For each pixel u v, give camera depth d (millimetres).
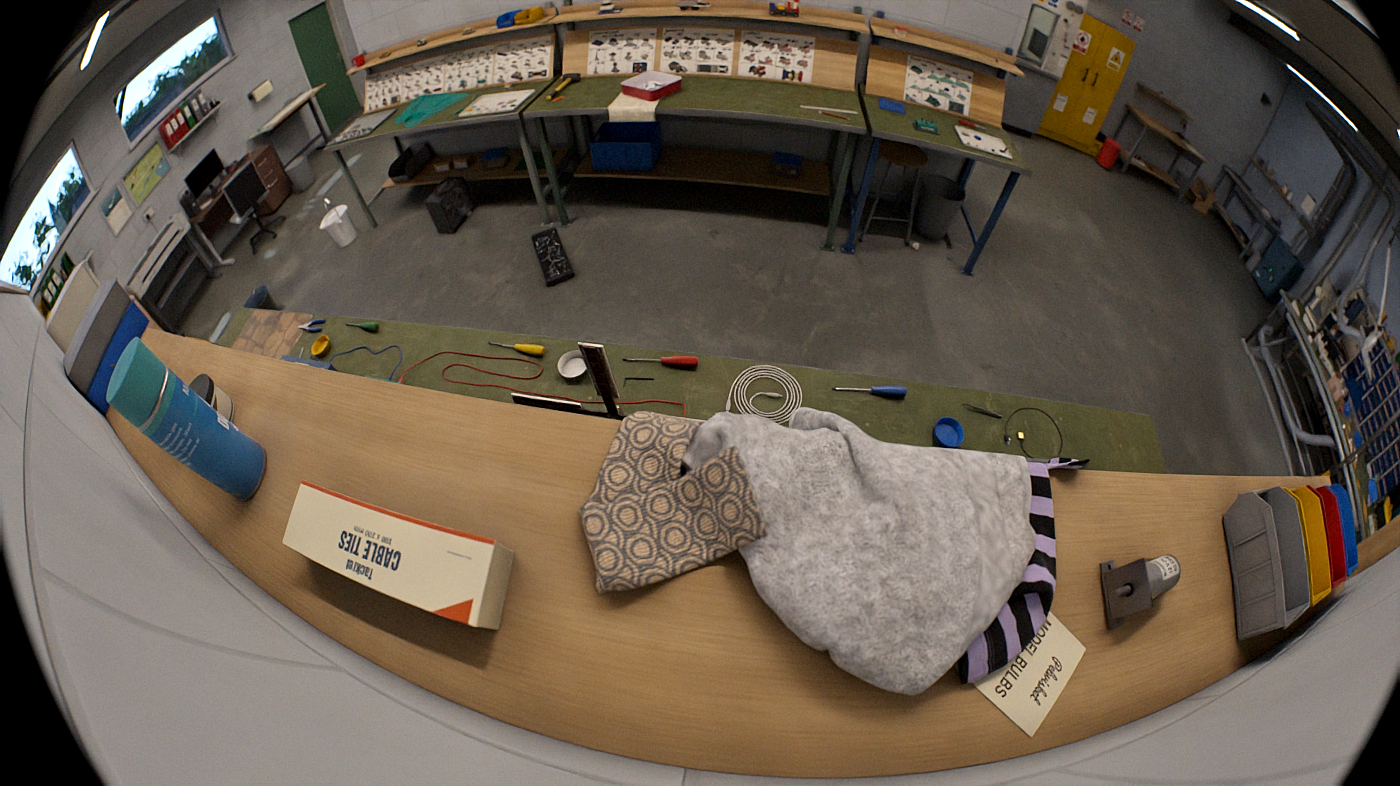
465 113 2119
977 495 291
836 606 238
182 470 283
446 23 2065
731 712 239
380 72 2266
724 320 2373
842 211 2923
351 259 2712
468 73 2305
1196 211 3957
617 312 2393
